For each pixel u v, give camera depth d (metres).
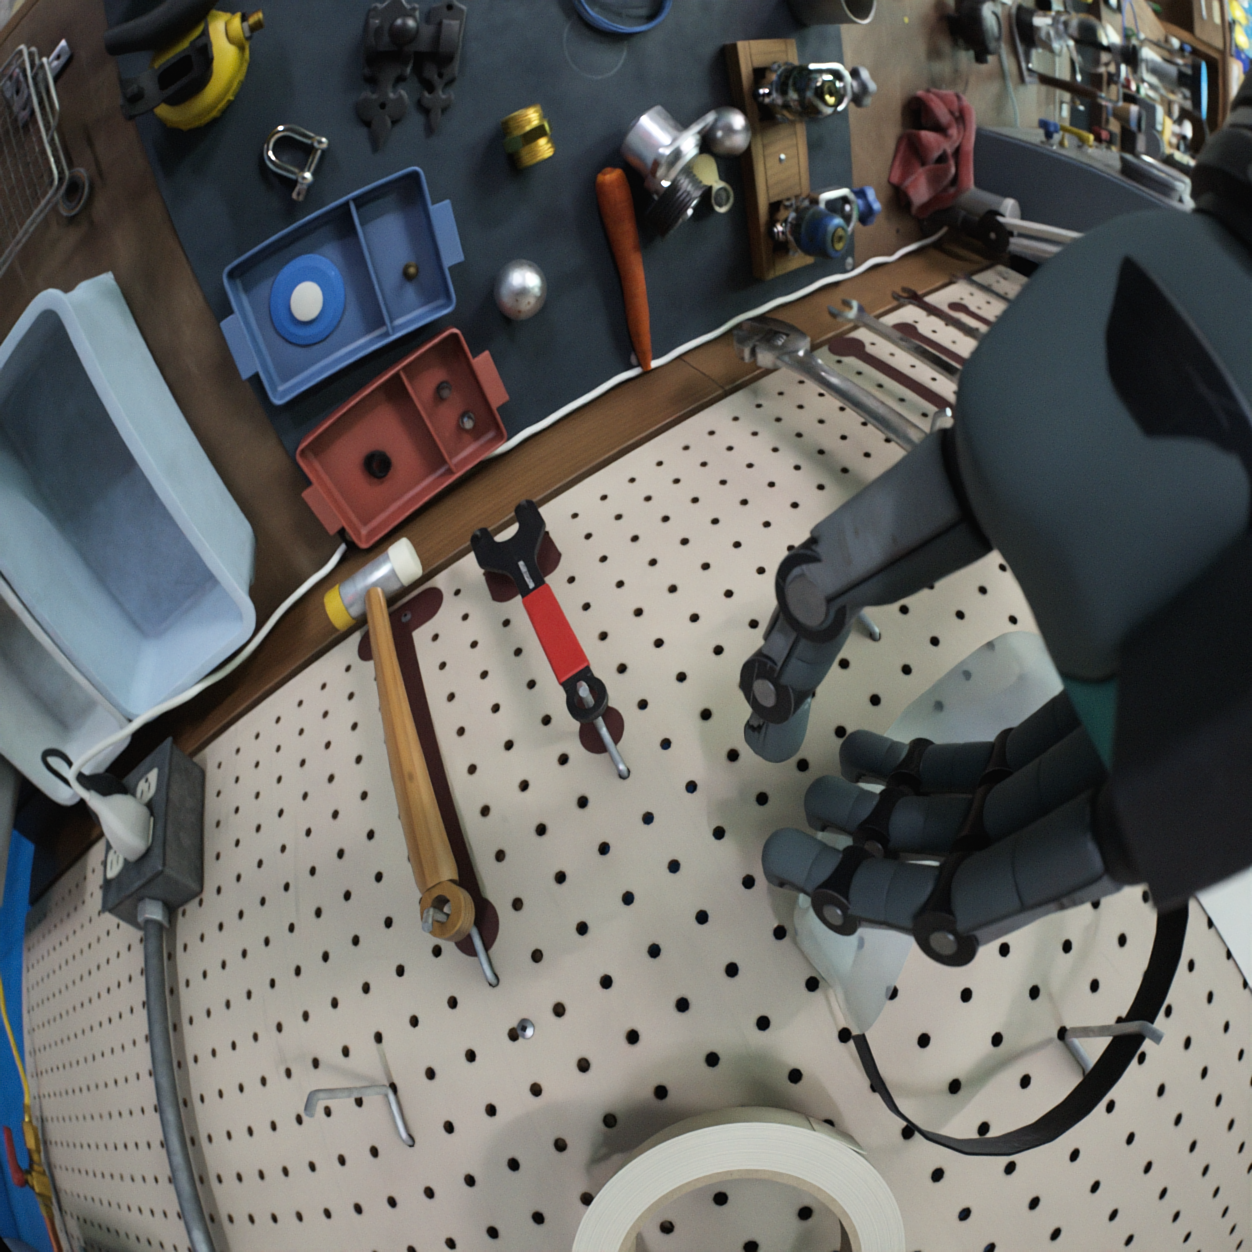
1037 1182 0.090
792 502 0.342
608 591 0.332
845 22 0.298
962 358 0.404
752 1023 0.176
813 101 0.311
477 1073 0.180
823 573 0.093
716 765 0.249
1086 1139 0.090
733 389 0.450
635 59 0.312
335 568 0.429
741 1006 0.181
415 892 0.239
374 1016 0.200
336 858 0.258
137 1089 0.152
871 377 0.410
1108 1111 0.093
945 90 0.438
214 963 0.220
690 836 0.231
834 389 0.340
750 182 0.410
